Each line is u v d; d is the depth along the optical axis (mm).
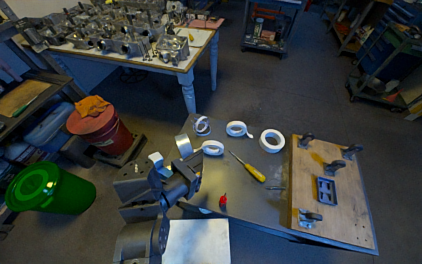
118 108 1674
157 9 1215
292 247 1009
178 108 1704
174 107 1710
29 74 1057
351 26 2960
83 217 1057
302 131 1585
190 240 532
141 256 193
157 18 1145
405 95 1801
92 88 1699
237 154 664
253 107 1757
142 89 1867
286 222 519
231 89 1924
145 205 230
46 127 943
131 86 1894
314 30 3207
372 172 1344
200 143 689
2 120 818
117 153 1202
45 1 1088
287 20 2305
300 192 545
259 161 649
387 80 2036
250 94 1884
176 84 1942
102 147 1080
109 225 1040
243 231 1057
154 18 1122
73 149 1104
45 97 936
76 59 1451
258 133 733
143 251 194
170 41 891
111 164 1273
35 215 1039
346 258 973
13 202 747
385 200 1200
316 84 2067
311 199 532
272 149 649
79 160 1171
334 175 583
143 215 237
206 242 530
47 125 950
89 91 1673
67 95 1425
